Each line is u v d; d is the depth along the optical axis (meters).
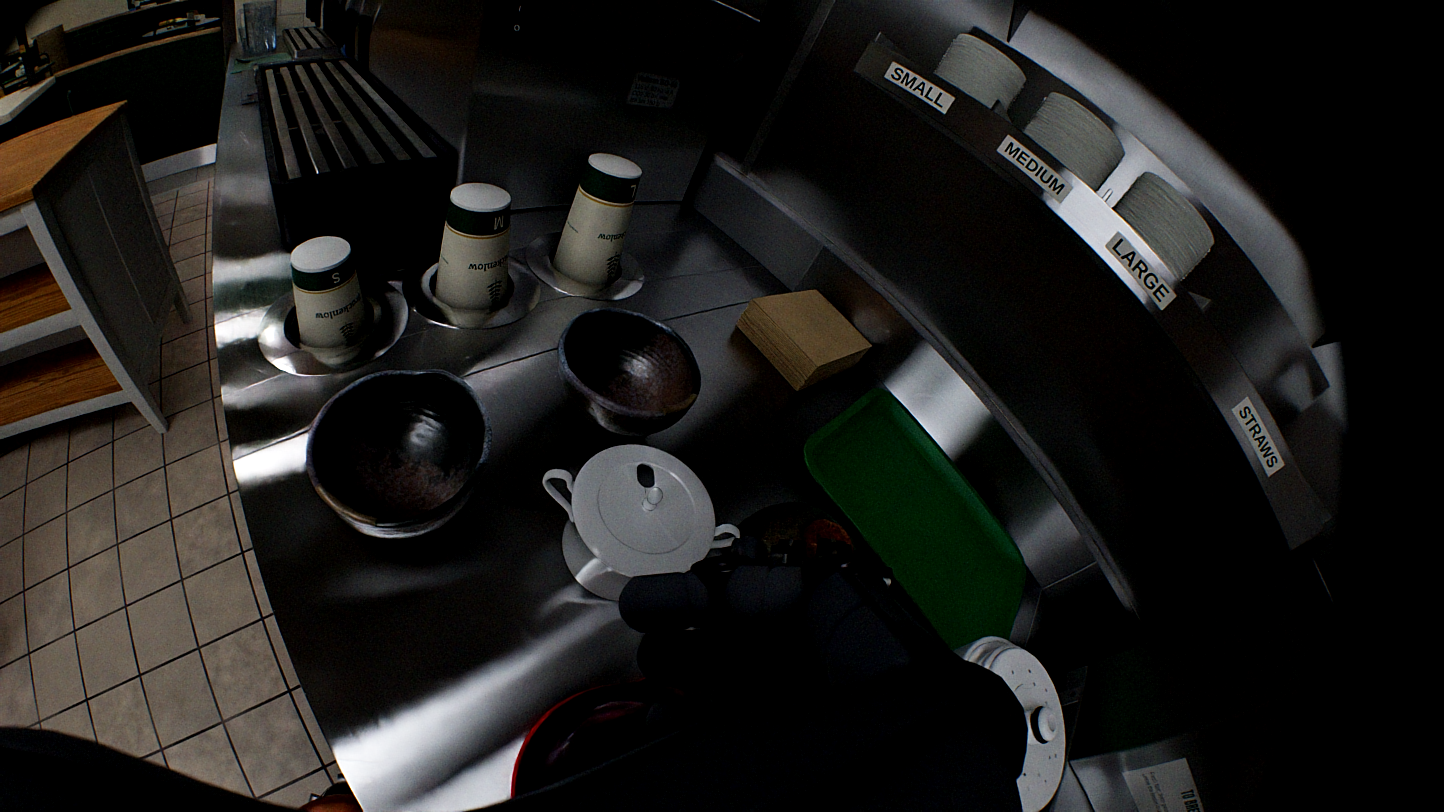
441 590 0.300
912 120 0.453
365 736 0.232
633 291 0.555
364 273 0.449
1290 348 0.155
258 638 0.919
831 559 0.066
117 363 0.813
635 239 0.640
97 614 0.751
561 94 0.474
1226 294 0.209
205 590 0.922
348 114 0.513
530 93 0.452
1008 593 0.453
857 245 0.607
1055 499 0.456
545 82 0.449
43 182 0.408
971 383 0.529
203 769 0.694
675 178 0.714
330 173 0.402
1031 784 0.123
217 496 1.063
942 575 0.443
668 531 0.291
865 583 0.056
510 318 0.466
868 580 0.057
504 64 0.402
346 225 0.465
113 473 0.955
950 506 0.516
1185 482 0.315
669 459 0.323
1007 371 0.495
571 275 0.539
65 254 0.542
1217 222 0.191
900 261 0.564
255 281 0.400
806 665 0.070
